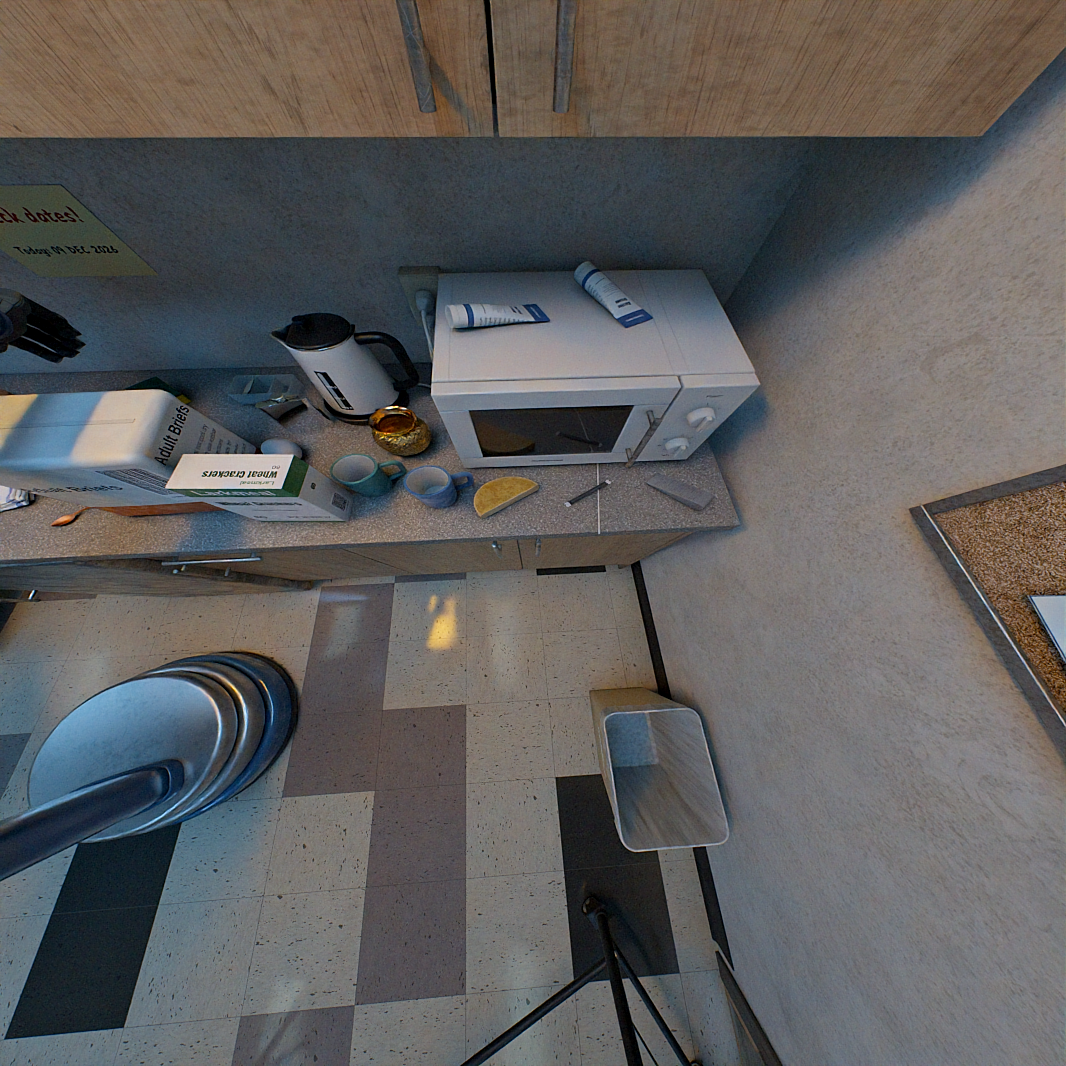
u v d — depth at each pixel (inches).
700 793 37.31
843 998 23.00
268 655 53.58
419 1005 38.10
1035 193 12.03
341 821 44.93
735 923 36.08
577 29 9.15
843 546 20.37
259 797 45.88
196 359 32.39
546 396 19.23
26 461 17.78
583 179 20.54
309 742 48.67
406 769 47.47
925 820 17.13
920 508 15.64
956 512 14.55
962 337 14.27
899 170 16.02
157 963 39.18
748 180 21.03
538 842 44.31
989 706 14.35
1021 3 9.13
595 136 11.23
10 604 56.37
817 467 21.72
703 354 20.13
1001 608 13.40
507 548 36.96
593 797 46.44
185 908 41.16
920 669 16.82
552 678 52.77
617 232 23.52
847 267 18.81
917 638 16.84
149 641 54.21
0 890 41.60
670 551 44.87
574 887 42.50
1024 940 13.86
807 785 24.66
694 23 9.16
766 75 10.13
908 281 16.02
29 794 37.37
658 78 10.07
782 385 24.01
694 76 10.07
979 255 13.56
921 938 17.77
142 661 52.93
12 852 25.79
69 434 18.50
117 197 20.16
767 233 24.12
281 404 26.59
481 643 54.84
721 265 26.21
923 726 16.89
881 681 18.77
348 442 29.50
